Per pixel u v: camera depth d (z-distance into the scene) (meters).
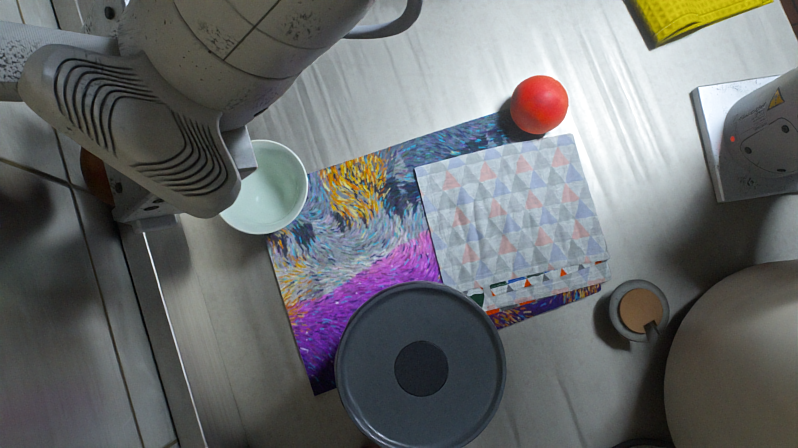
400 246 0.533
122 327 0.390
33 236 0.320
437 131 0.549
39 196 0.341
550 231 0.536
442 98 0.558
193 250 0.530
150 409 0.390
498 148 0.542
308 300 0.523
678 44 0.575
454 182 0.539
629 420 0.523
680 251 0.546
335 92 0.555
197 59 0.212
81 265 0.362
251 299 0.525
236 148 0.280
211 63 0.212
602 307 0.536
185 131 0.227
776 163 0.510
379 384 0.346
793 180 0.547
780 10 0.583
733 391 0.403
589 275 0.533
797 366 0.351
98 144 0.210
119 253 0.425
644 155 0.557
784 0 1.517
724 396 0.411
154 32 0.213
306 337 0.519
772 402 0.363
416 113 0.555
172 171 0.218
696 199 0.553
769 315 0.401
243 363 0.517
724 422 0.410
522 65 0.566
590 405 0.523
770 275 0.451
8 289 0.283
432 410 0.345
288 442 0.510
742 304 0.441
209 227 0.533
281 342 0.521
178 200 0.228
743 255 0.547
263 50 0.203
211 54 0.209
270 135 0.547
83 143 0.212
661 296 0.516
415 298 0.353
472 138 0.550
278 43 0.199
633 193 0.552
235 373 0.516
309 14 0.186
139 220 0.323
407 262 0.531
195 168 0.224
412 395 0.346
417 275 0.530
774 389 0.364
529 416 0.520
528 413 0.520
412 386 0.346
